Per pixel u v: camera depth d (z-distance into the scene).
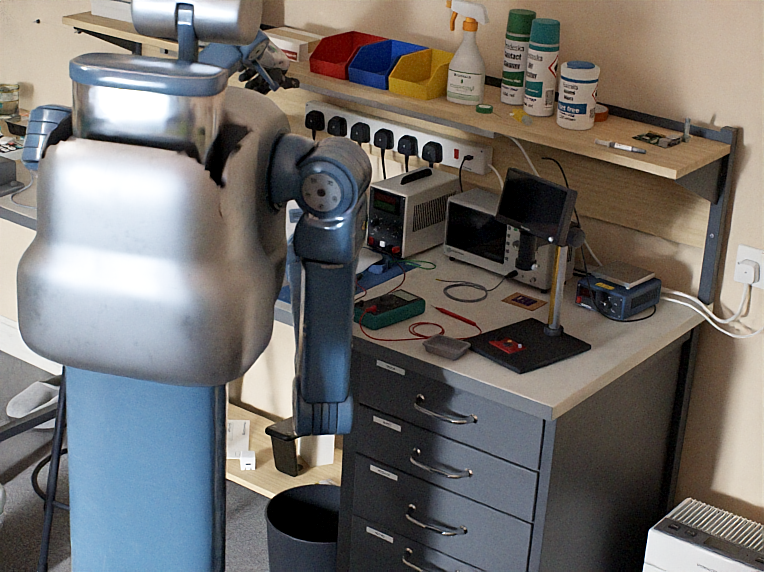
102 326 2.434
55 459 3.792
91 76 2.375
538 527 3.021
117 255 2.398
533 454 2.967
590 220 3.561
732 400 3.456
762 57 3.188
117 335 2.433
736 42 3.216
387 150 3.819
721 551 3.237
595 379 2.993
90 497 2.643
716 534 3.305
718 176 3.257
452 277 3.447
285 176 2.552
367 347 3.112
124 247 2.390
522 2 3.512
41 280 2.443
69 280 2.423
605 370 3.032
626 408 3.231
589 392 2.985
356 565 3.347
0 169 3.800
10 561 3.900
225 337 2.412
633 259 3.518
